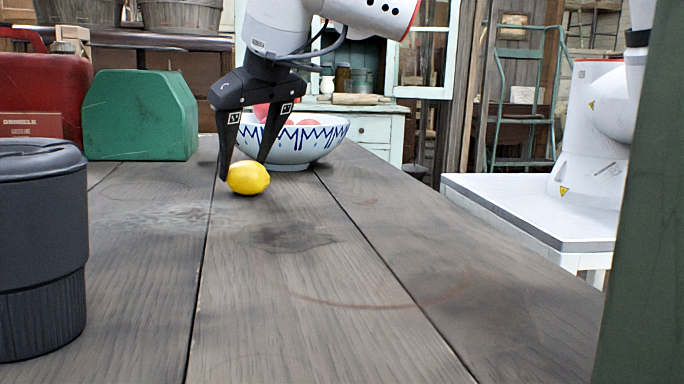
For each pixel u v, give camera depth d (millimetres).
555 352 341
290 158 870
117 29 2364
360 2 536
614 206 703
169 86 932
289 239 549
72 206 310
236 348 332
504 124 4522
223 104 600
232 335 347
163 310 379
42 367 303
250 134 836
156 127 944
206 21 2327
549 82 5084
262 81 617
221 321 366
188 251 502
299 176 878
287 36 565
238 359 319
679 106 155
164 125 945
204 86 2294
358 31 606
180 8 2239
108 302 389
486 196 756
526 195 773
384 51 2801
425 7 5175
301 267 472
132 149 947
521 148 4938
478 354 335
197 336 344
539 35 4843
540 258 520
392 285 440
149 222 590
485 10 4667
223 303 394
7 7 3282
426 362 324
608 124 671
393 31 561
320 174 902
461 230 605
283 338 346
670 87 158
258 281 437
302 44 591
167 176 838
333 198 735
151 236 542
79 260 323
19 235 285
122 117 931
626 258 177
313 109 2398
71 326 328
